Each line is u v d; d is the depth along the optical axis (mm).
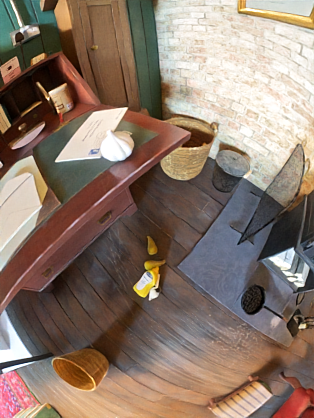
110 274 845
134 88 703
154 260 865
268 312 580
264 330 515
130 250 907
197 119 1076
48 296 752
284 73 283
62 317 681
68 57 371
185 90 926
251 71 462
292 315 492
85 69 433
